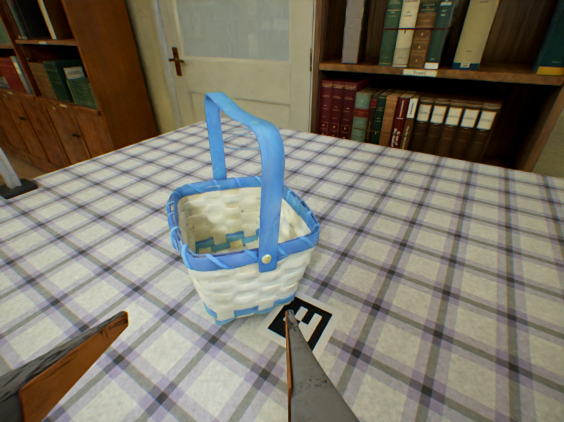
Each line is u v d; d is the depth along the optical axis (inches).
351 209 21.69
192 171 27.73
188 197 15.93
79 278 16.15
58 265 17.06
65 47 85.67
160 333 13.19
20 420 3.93
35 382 4.13
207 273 10.62
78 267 16.89
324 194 23.64
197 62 63.49
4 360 12.23
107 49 64.79
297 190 24.27
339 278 15.86
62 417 10.41
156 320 13.78
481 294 14.79
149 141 35.09
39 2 68.10
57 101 77.56
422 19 31.14
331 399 3.61
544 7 32.28
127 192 24.42
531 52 34.48
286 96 55.49
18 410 3.90
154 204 22.71
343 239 18.70
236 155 30.94
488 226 19.65
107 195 24.04
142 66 73.72
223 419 10.28
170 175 27.06
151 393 11.04
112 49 65.64
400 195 23.32
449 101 33.84
